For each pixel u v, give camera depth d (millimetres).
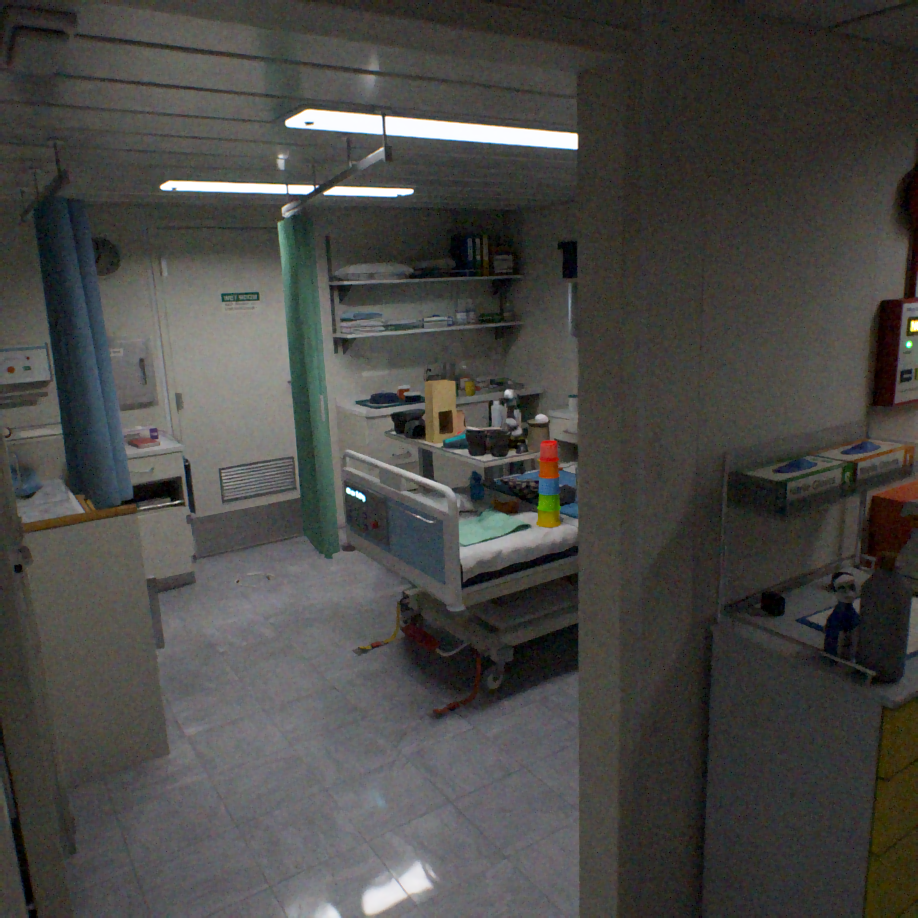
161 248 4380
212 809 2489
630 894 1683
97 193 3704
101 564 2557
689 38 1372
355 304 5099
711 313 1528
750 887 1693
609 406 1444
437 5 1082
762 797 1626
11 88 1776
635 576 1516
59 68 1634
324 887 2149
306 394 3503
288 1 976
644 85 1327
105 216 4195
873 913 1453
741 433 1646
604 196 1372
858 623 1422
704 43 1394
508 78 1858
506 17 1146
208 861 2264
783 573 1825
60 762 2117
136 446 4169
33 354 4064
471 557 2829
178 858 2280
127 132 2343
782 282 1637
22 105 1938
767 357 1652
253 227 4646
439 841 2309
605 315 1416
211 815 2461
